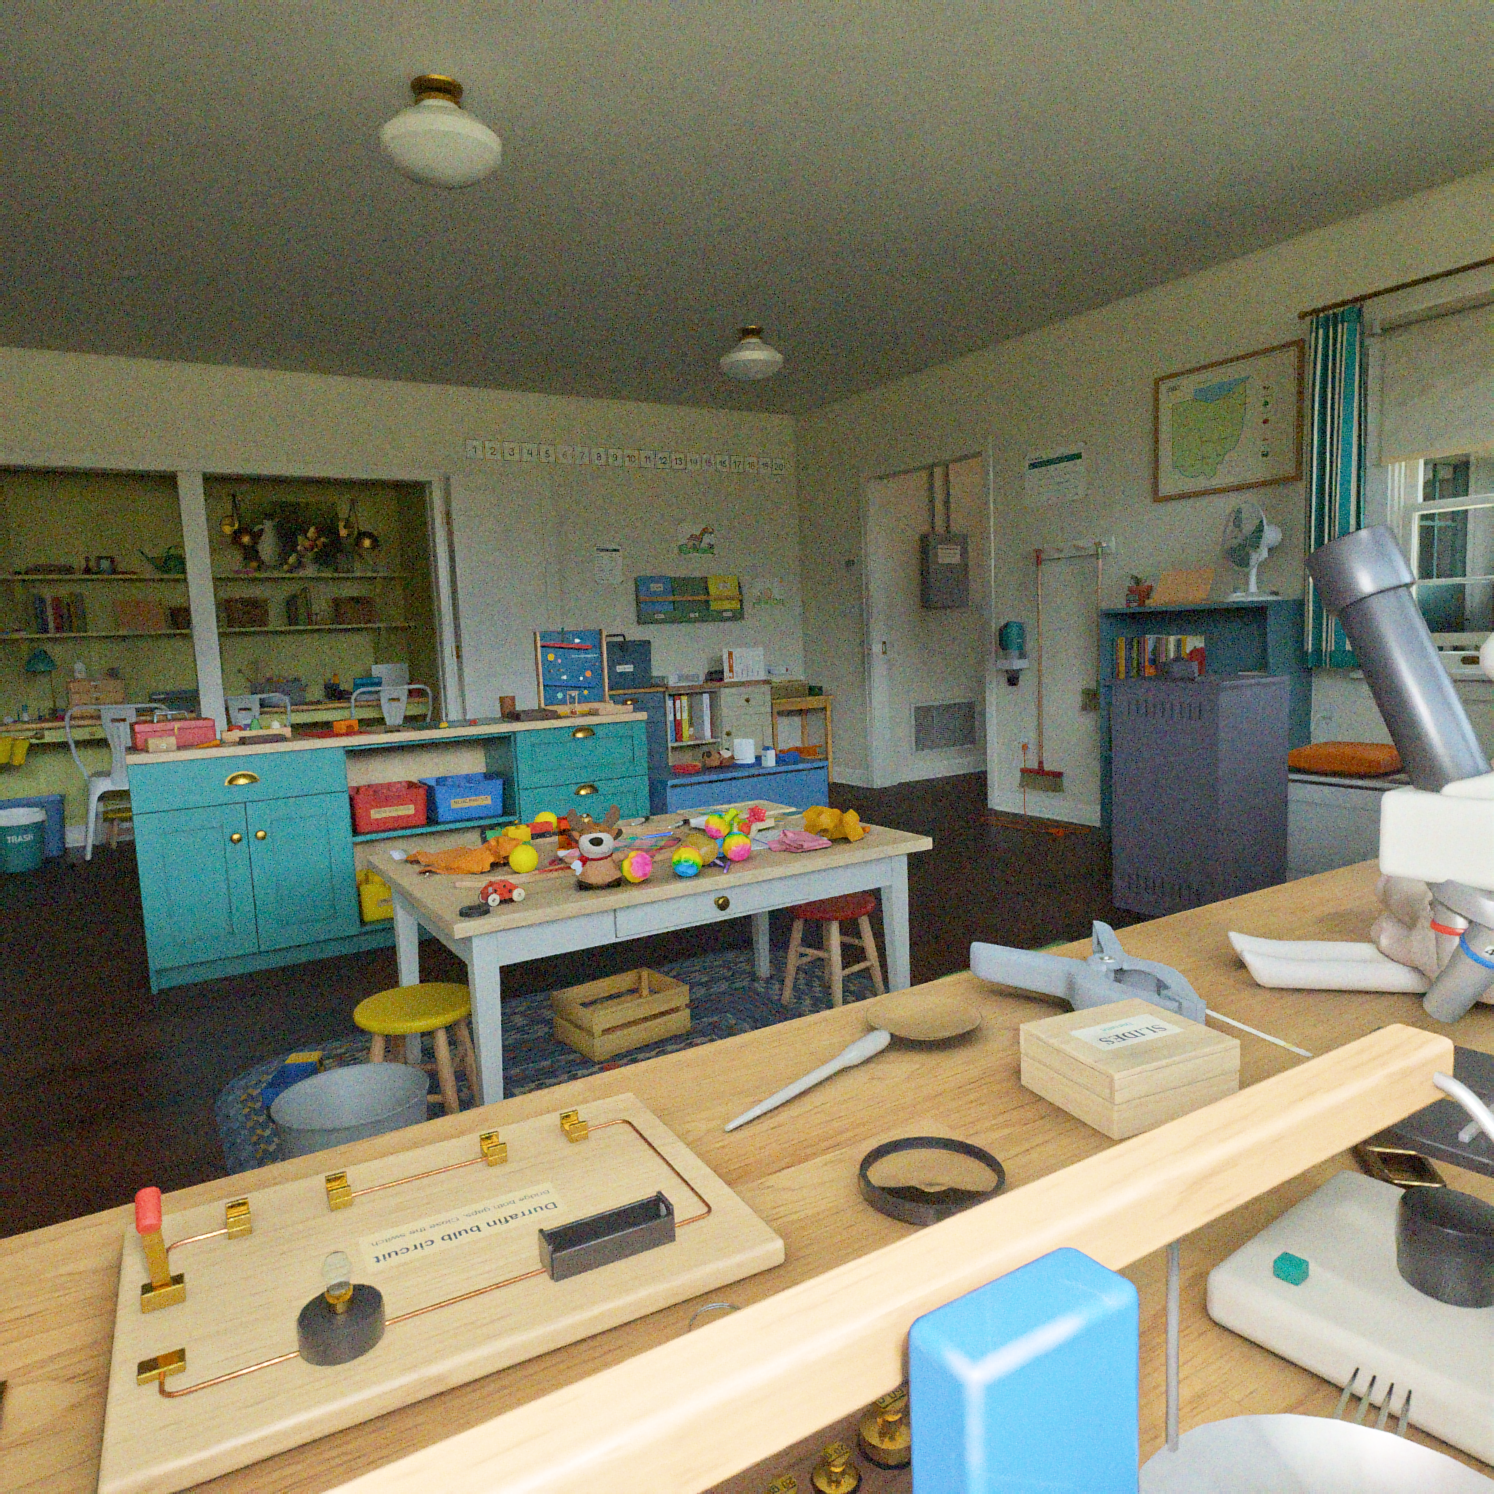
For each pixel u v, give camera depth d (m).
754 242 4.051
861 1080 0.640
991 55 2.786
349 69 2.723
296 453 5.680
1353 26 2.720
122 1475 0.340
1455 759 0.365
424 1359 0.389
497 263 4.159
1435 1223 0.381
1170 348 4.775
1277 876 3.657
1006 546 5.755
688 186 3.520
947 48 2.743
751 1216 0.475
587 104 2.952
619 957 3.507
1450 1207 0.390
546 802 3.970
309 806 3.517
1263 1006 0.733
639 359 5.687
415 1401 0.382
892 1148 0.544
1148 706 3.662
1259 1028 0.694
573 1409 0.112
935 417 6.140
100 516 6.016
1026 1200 0.149
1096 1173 0.156
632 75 2.810
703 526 7.033
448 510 6.090
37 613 5.739
